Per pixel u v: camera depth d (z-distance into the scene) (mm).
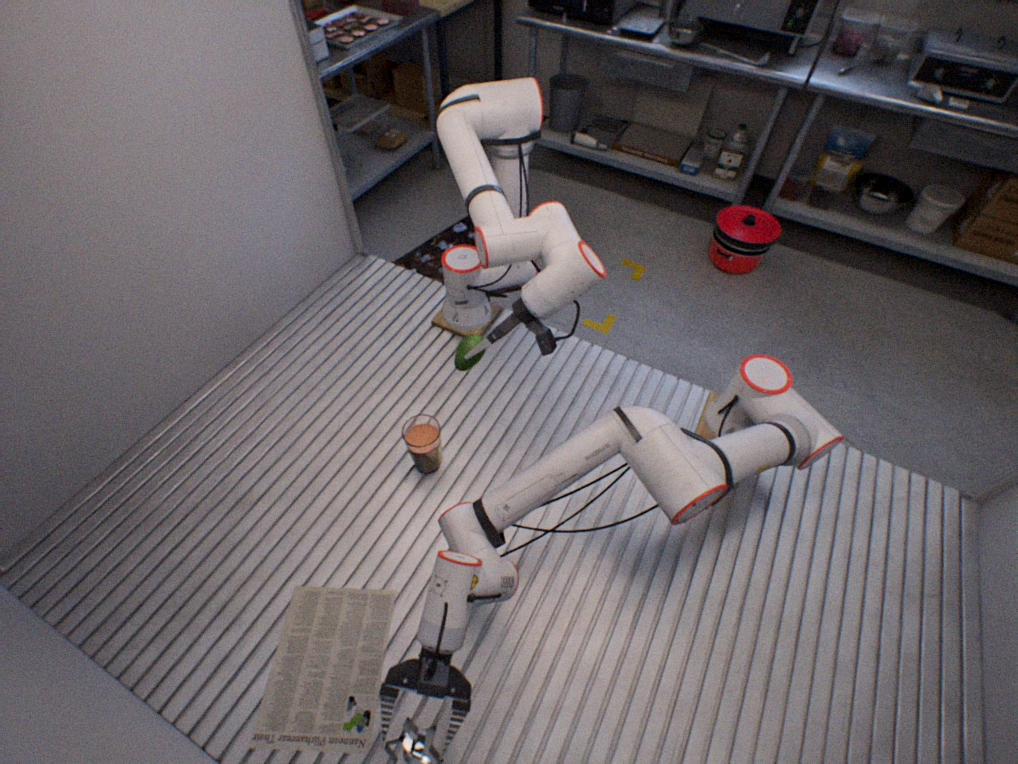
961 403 2359
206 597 1064
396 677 823
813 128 3010
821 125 2981
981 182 2661
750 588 1105
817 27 2655
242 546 1131
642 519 1195
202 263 1252
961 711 984
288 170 1370
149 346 1214
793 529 1190
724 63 2462
